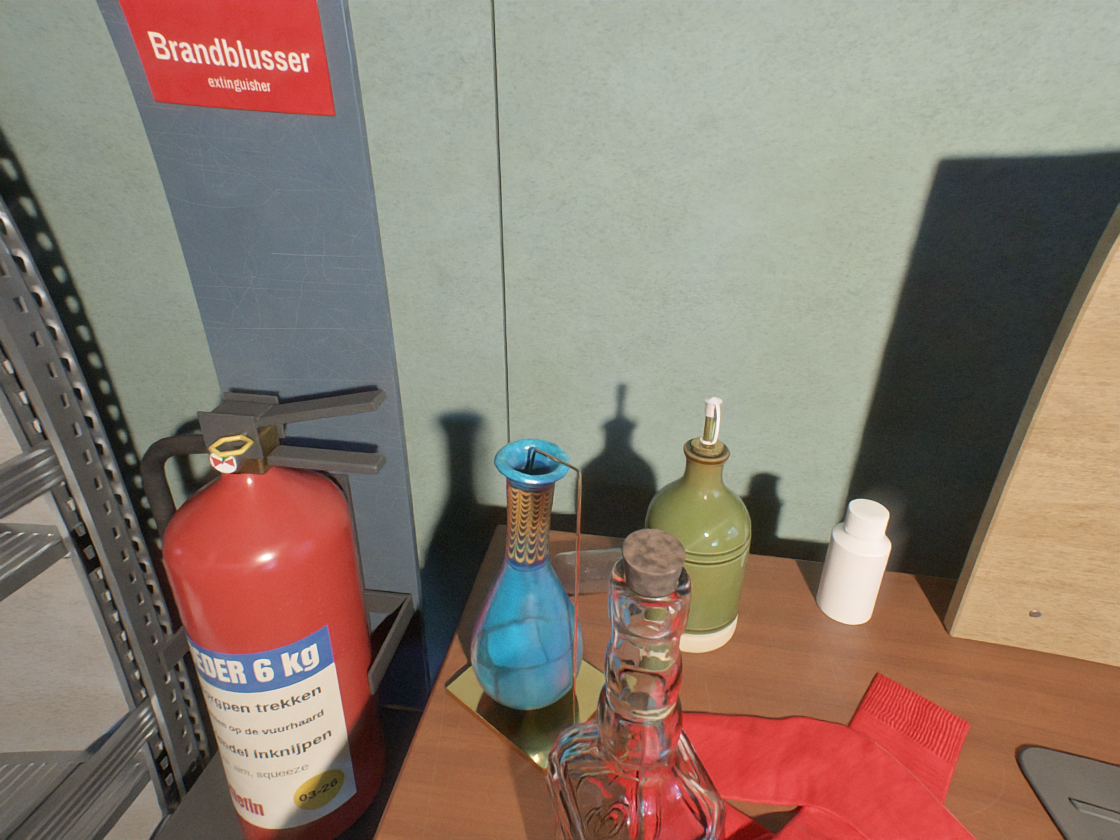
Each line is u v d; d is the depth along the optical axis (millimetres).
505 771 483
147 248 835
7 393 703
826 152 673
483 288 792
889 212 690
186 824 794
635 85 671
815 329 756
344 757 723
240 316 674
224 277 656
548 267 768
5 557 754
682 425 837
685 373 803
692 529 522
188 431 958
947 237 694
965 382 760
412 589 814
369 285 637
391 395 691
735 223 716
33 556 756
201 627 607
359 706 724
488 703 520
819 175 684
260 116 581
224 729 673
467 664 561
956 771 496
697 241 730
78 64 749
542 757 483
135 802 1031
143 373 922
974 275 707
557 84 681
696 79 661
